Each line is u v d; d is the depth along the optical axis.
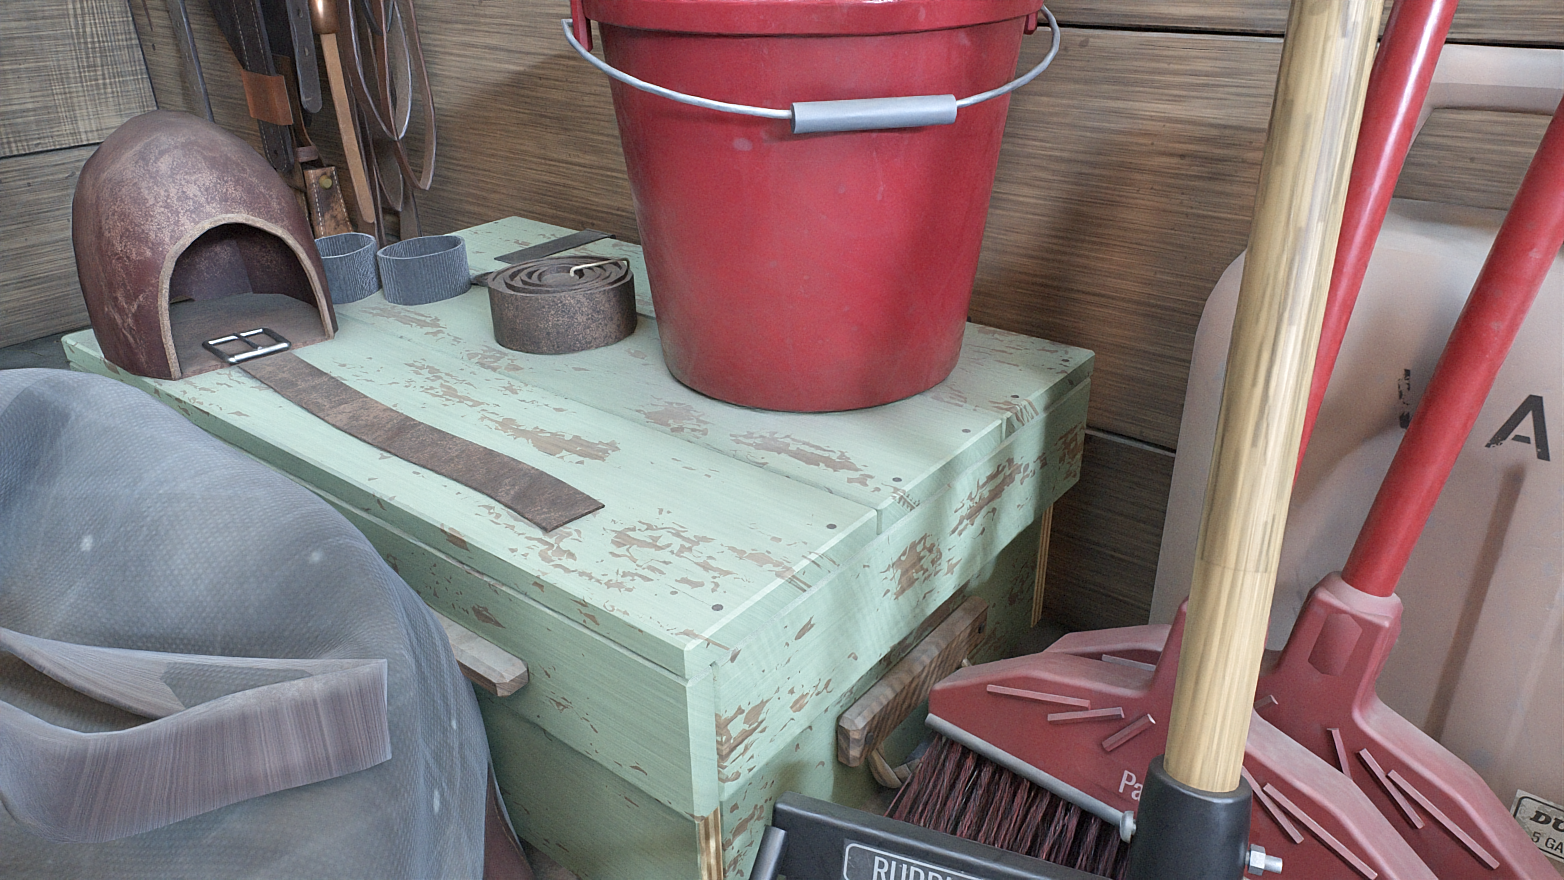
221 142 0.739
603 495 0.588
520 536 0.552
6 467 0.527
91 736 0.345
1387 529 0.503
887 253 0.620
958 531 0.659
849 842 0.494
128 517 0.525
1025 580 0.827
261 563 0.499
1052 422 0.733
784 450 0.633
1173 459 0.787
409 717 0.444
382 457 0.632
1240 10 0.658
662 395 0.705
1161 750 0.527
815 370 0.655
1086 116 0.737
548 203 1.113
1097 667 0.566
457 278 0.882
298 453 0.640
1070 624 0.896
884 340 0.653
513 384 0.724
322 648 0.478
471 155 1.162
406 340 0.805
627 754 0.530
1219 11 0.665
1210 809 0.429
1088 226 0.764
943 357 0.696
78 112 1.488
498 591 0.551
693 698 0.482
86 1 1.463
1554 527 0.498
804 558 0.530
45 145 1.468
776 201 0.599
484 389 0.717
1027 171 0.777
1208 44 0.675
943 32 0.566
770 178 0.592
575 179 1.075
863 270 0.621
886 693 0.653
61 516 0.543
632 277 0.800
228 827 0.404
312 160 1.256
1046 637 0.888
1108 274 0.768
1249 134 0.679
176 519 0.518
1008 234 0.804
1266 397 0.405
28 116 1.446
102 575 0.517
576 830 0.633
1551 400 0.482
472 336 0.804
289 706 0.393
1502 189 0.610
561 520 0.560
